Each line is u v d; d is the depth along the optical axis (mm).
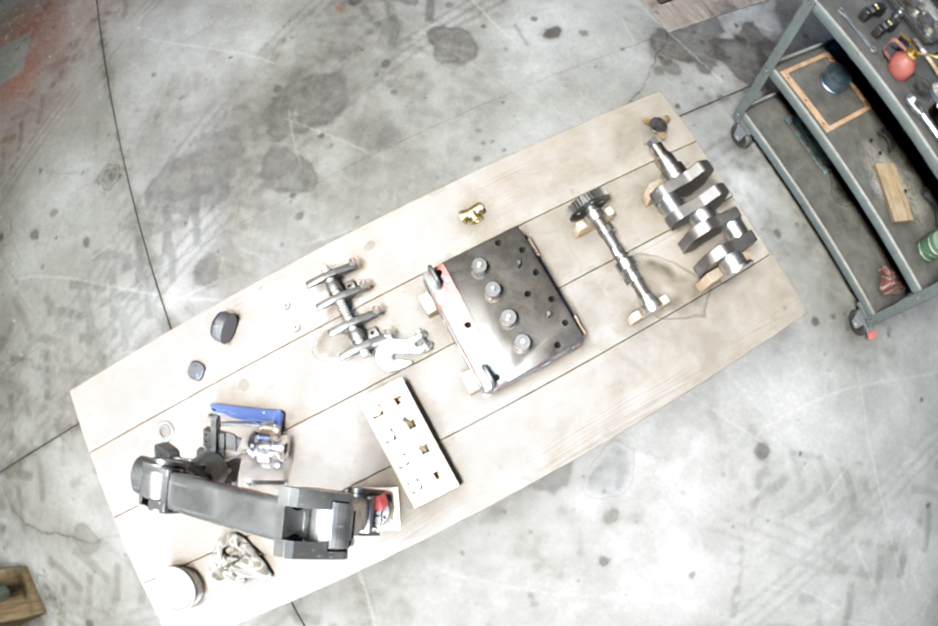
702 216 1146
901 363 2016
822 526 1850
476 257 1130
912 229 1652
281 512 653
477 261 1093
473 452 1125
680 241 1169
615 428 1144
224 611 1017
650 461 1907
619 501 1871
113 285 2009
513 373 1075
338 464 1110
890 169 1677
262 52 2296
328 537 697
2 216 2076
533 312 1106
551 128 2219
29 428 1842
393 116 2216
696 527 1850
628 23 2378
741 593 1788
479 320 1099
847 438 1936
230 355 1158
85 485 1803
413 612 1756
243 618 1016
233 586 1033
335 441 1121
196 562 1041
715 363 1182
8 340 1930
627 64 2315
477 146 2189
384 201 2121
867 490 1884
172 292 2009
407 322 1187
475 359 1080
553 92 2264
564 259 1231
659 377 1172
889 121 1762
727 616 1766
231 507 675
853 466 1909
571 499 1870
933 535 1832
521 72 2285
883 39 1432
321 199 2118
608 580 1800
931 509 1861
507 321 1065
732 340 1196
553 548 1826
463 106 2234
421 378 1159
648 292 1151
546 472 1118
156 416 1117
